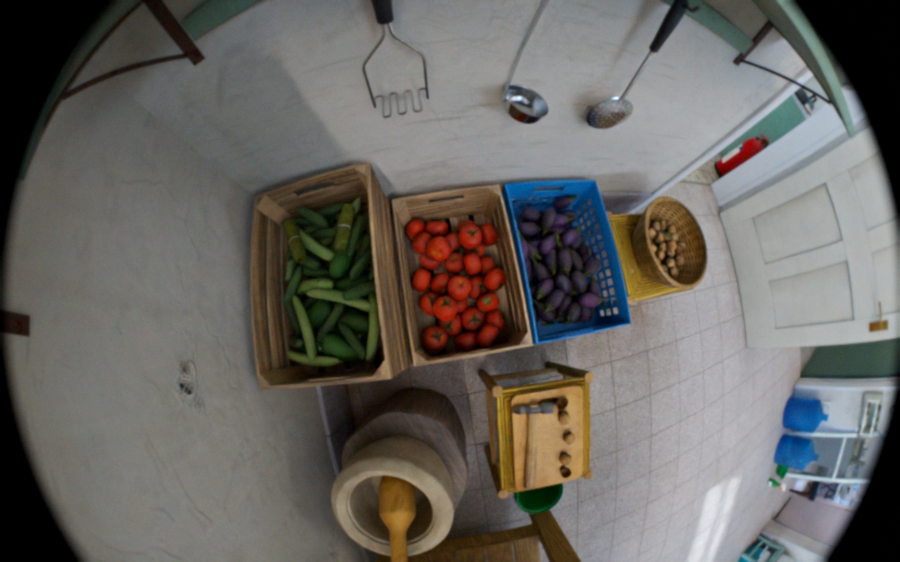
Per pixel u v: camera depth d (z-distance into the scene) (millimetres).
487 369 995
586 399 663
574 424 636
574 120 482
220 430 342
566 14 226
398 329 608
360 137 466
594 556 875
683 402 974
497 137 537
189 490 220
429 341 733
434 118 455
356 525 465
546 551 630
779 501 798
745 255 953
